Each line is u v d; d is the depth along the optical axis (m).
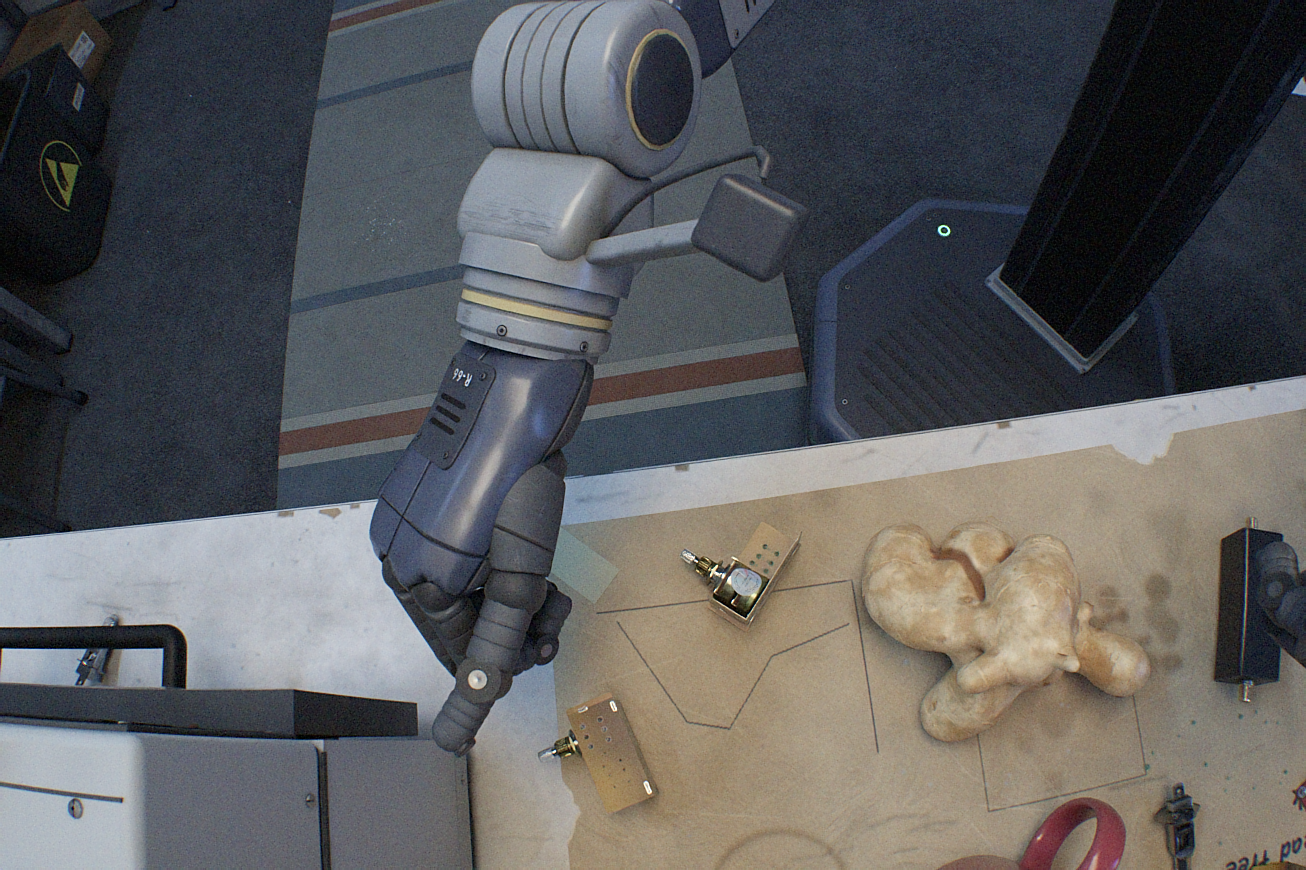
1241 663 0.317
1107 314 0.845
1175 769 0.330
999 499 0.394
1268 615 0.216
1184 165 0.614
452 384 0.295
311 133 1.656
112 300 1.585
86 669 0.421
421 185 1.536
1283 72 0.464
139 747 0.165
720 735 0.375
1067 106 1.391
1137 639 0.357
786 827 0.354
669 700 0.385
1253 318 1.181
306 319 1.462
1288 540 0.357
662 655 0.394
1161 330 0.951
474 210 0.285
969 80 1.444
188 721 0.263
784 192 1.405
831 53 1.514
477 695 0.267
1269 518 0.364
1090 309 0.867
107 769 0.160
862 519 0.403
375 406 1.368
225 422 1.414
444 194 1.518
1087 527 0.382
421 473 0.289
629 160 0.273
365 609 0.427
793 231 0.212
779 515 0.410
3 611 0.464
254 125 1.704
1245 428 0.383
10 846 0.156
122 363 1.513
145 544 0.464
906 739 0.361
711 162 0.237
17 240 1.453
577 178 0.269
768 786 0.363
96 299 1.596
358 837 0.257
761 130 1.464
